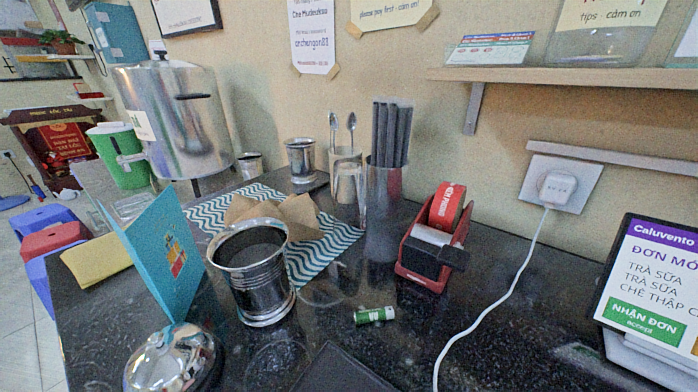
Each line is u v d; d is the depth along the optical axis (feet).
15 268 5.202
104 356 0.867
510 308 1.027
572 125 1.142
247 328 0.958
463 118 1.424
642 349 0.811
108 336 0.932
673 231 0.819
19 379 3.341
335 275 1.197
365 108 1.814
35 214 5.549
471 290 1.111
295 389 0.765
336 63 1.823
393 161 1.624
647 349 0.808
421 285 1.138
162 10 3.074
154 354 0.709
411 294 1.094
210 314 1.013
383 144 1.440
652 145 1.010
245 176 2.722
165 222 0.939
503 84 1.246
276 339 0.919
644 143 1.022
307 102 2.164
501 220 1.508
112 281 1.171
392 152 1.443
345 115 1.955
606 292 0.892
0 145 7.692
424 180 1.735
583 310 1.015
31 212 5.627
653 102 0.966
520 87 1.208
